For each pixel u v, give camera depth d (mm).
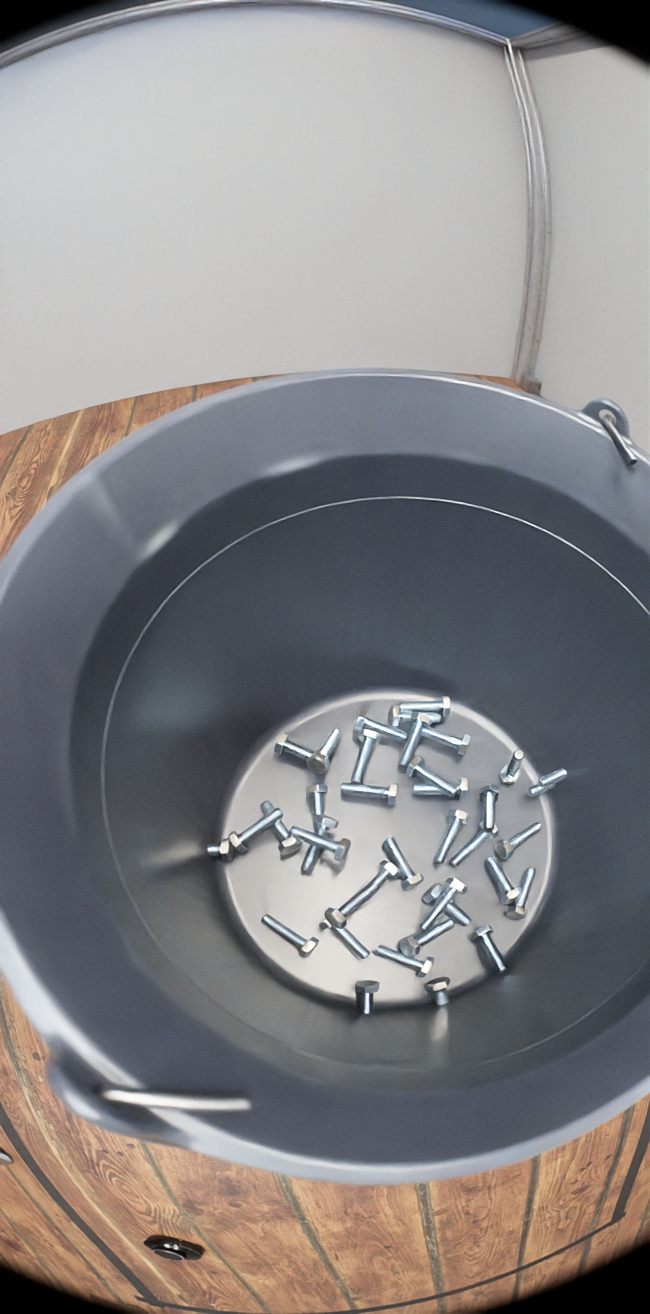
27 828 115
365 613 321
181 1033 92
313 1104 78
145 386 679
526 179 367
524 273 556
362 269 565
